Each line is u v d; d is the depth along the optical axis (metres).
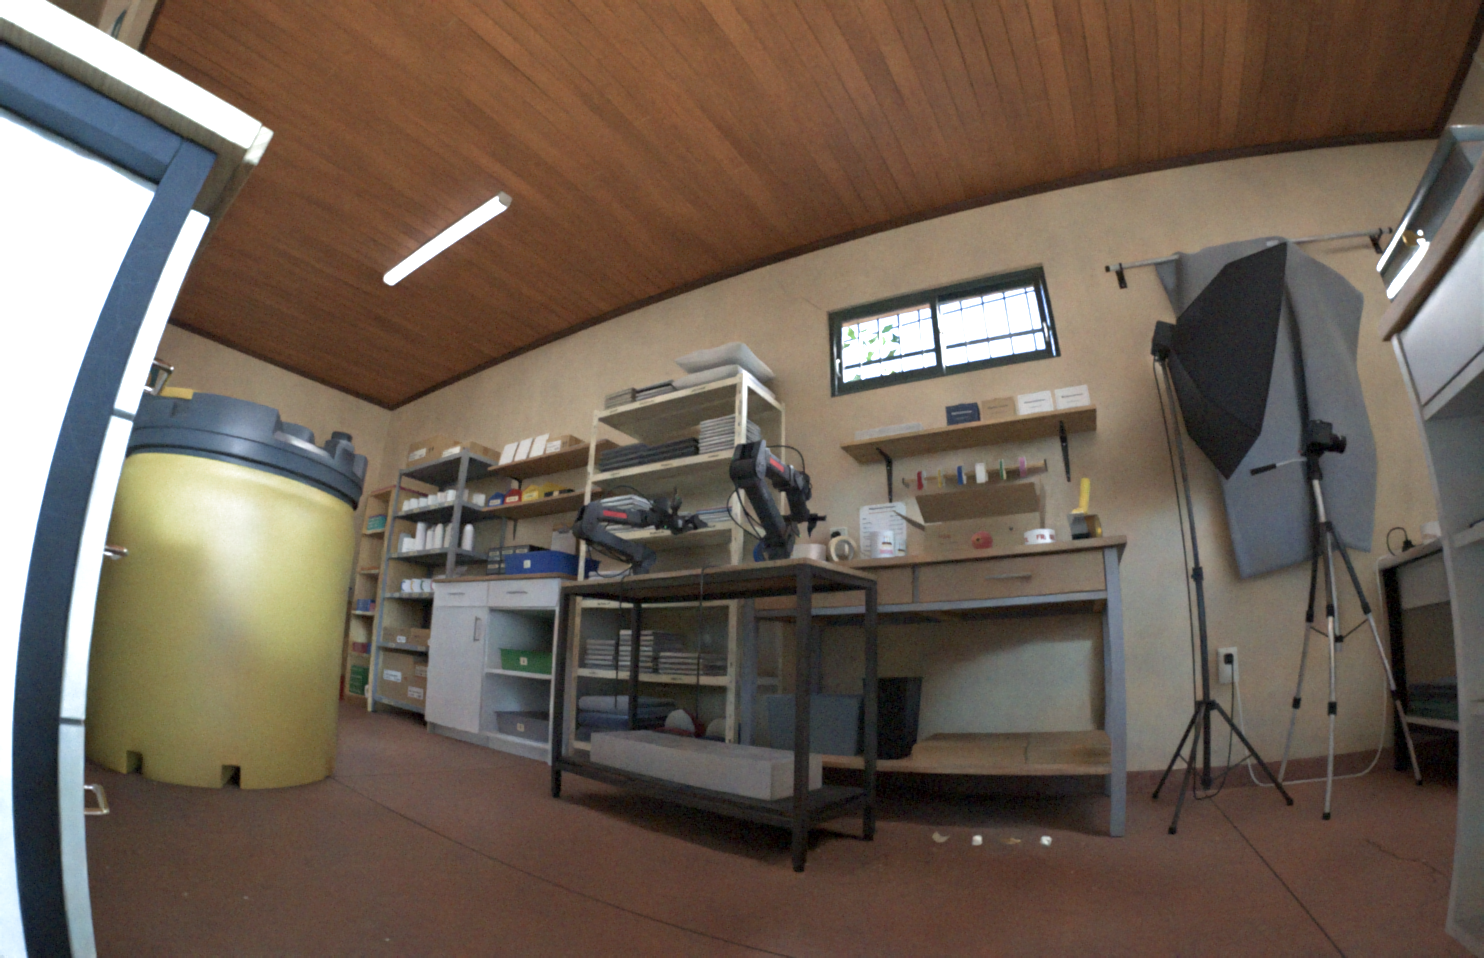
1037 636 2.188
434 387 4.897
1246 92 1.777
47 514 0.219
